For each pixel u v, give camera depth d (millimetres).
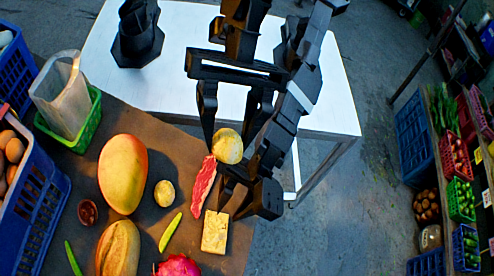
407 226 1512
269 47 894
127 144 456
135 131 588
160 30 818
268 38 917
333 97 851
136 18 693
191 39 836
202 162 590
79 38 1671
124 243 404
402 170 1701
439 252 1094
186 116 707
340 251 1350
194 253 495
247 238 532
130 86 703
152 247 481
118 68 724
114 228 417
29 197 367
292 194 1307
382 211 1527
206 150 606
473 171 1533
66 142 462
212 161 585
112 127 578
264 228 1338
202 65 297
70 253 421
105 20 811
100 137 559
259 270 1231
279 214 361
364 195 1555
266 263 1254
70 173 500
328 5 450
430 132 1424
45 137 519
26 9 1732
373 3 2969
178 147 594
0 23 429
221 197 447
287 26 904
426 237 1387
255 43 295
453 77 2317
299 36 781
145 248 476
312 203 1458
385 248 1407
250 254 1260
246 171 441
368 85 2077
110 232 408
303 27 736
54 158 503
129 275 392
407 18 3157
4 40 404
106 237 401
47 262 398
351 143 844
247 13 273
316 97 426
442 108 1422
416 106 1648
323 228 1400
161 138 595
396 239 1450
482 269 1449
